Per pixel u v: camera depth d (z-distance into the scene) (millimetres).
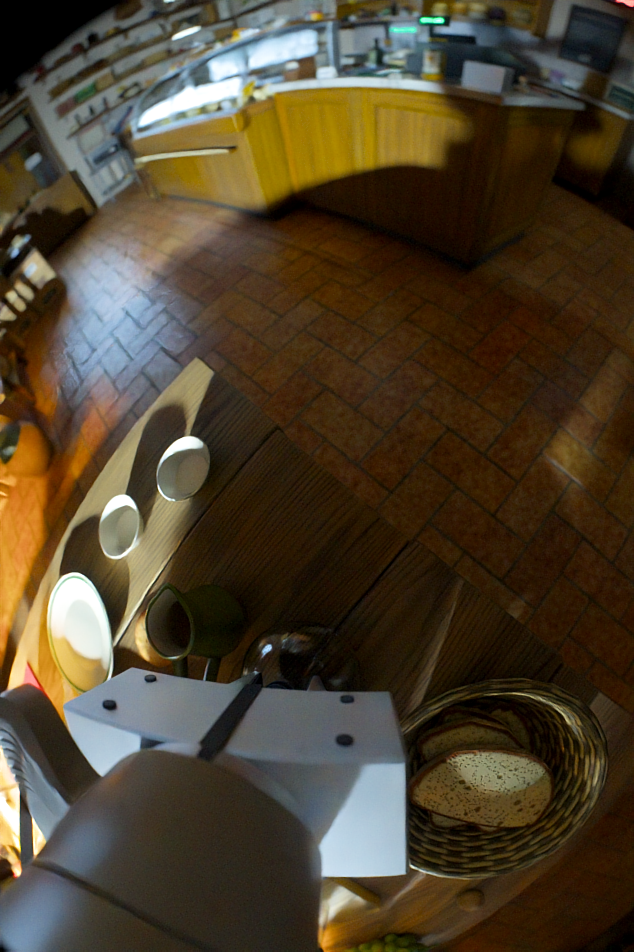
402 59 970
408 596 322
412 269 1354
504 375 1244
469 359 1253
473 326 1290
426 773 237
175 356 1213
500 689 237
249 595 313
